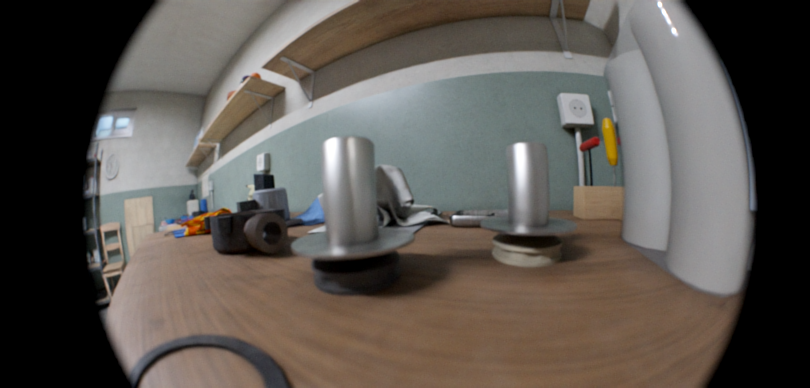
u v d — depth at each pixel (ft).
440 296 0.353
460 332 0.246
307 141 2.469
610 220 0.875
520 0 1.134
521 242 0.474
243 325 0.214
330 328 0.253
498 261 0.507
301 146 2.522
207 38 2.373
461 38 1.637
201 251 0.552
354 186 0.389
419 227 1.030
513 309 0.283
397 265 0.497
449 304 0.323
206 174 4.770
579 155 1.375
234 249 0.558
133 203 2.290
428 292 0.371
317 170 2.433
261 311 0.265
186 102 4.293
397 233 0.480
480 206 1.785
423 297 0.352
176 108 3.847
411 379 0.168
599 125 1.298
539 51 1.390
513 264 0.469
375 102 2.047
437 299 0.342
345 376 0.166
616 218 0.890
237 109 2.679
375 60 1.997
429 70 1.801
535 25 1.336
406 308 0.316
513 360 0.178
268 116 2.838
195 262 0.424
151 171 3.201
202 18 1.490
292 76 2.302
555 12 1.138
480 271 0.454
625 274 0.293
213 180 4.381
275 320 0.249
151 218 3.271
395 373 0.177
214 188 4.359
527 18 1.347
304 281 0.411
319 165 2.413
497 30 1.493
